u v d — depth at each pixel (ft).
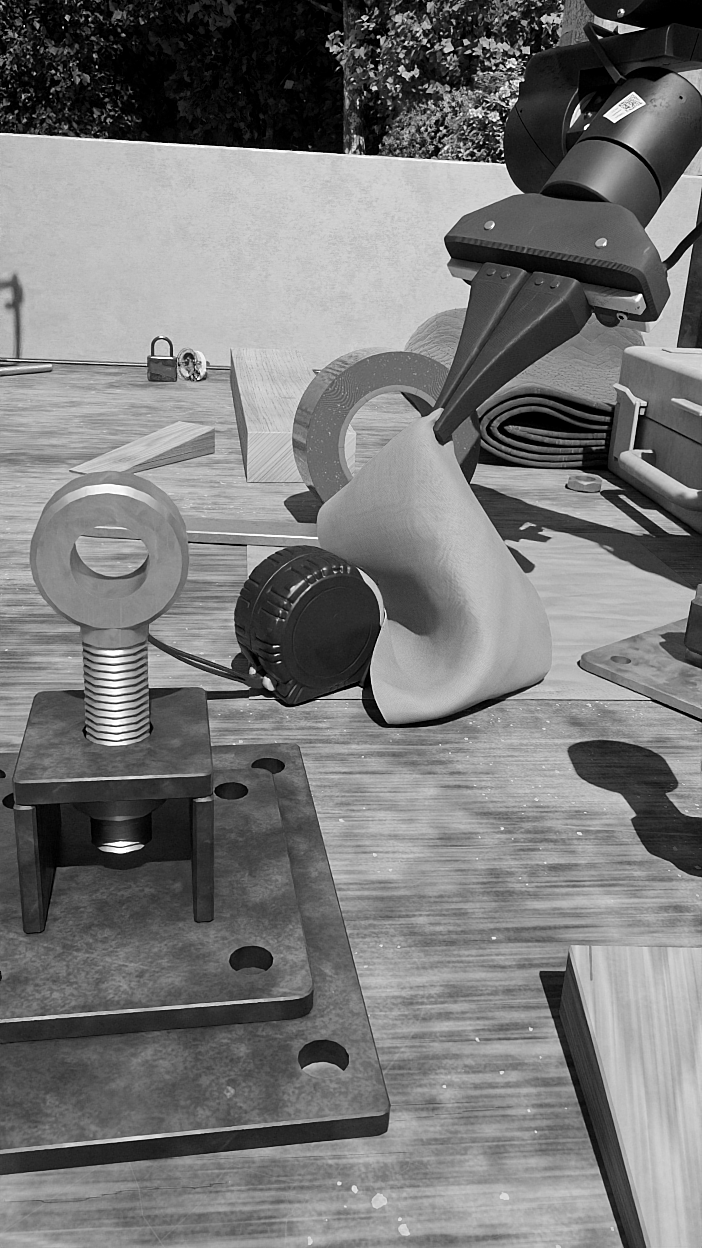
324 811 1.342
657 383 2.947
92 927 1.021
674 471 2.826
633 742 1.569
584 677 1.779
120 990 0.941
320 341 5.058
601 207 1.690
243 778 1.306
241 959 1.010
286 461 2.963
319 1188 0.820
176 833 1.183
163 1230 0.779
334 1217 0.797
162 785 0.970
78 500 0.924
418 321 5.070
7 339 4.909
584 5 15.056
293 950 1.005
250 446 2.924
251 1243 0.773
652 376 2.984
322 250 4.905
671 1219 0.761
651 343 5.226
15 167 4.646
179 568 0.963
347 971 1.019
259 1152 0.849
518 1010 1.018
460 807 1.368
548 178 1.940
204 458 3.231
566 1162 0.855
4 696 1.606
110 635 0.977
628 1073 0.867
